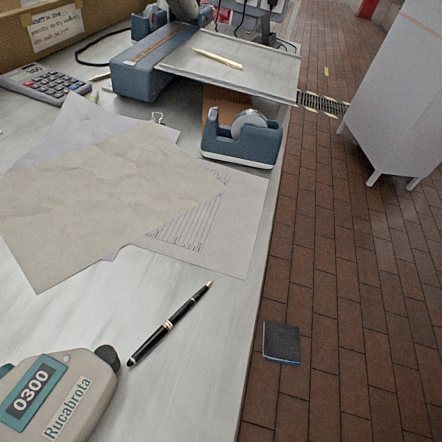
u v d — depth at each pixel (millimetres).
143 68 529
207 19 776
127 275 329
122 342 281
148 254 352
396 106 1762
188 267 350
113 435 233
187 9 664
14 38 559
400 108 1728
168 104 599
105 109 514
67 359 225
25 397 203
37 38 611
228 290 339
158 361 276
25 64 603
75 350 231
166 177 447
